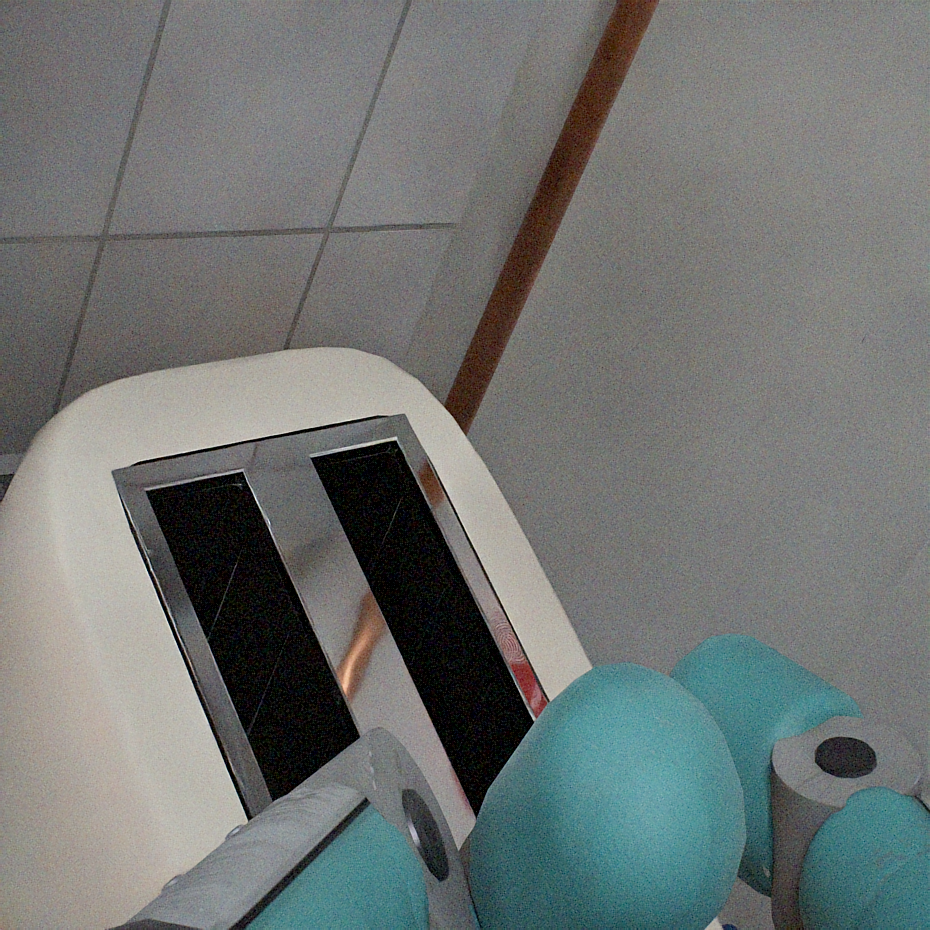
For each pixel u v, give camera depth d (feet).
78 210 2.319
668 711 0.660
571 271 2.930
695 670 0.898
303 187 2.476
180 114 2.296
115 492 1.743
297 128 2.402
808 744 0.848
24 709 1.725
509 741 1.824
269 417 1.875
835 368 3.496
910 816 0.795
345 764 0.672
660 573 3.691
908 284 3.424
